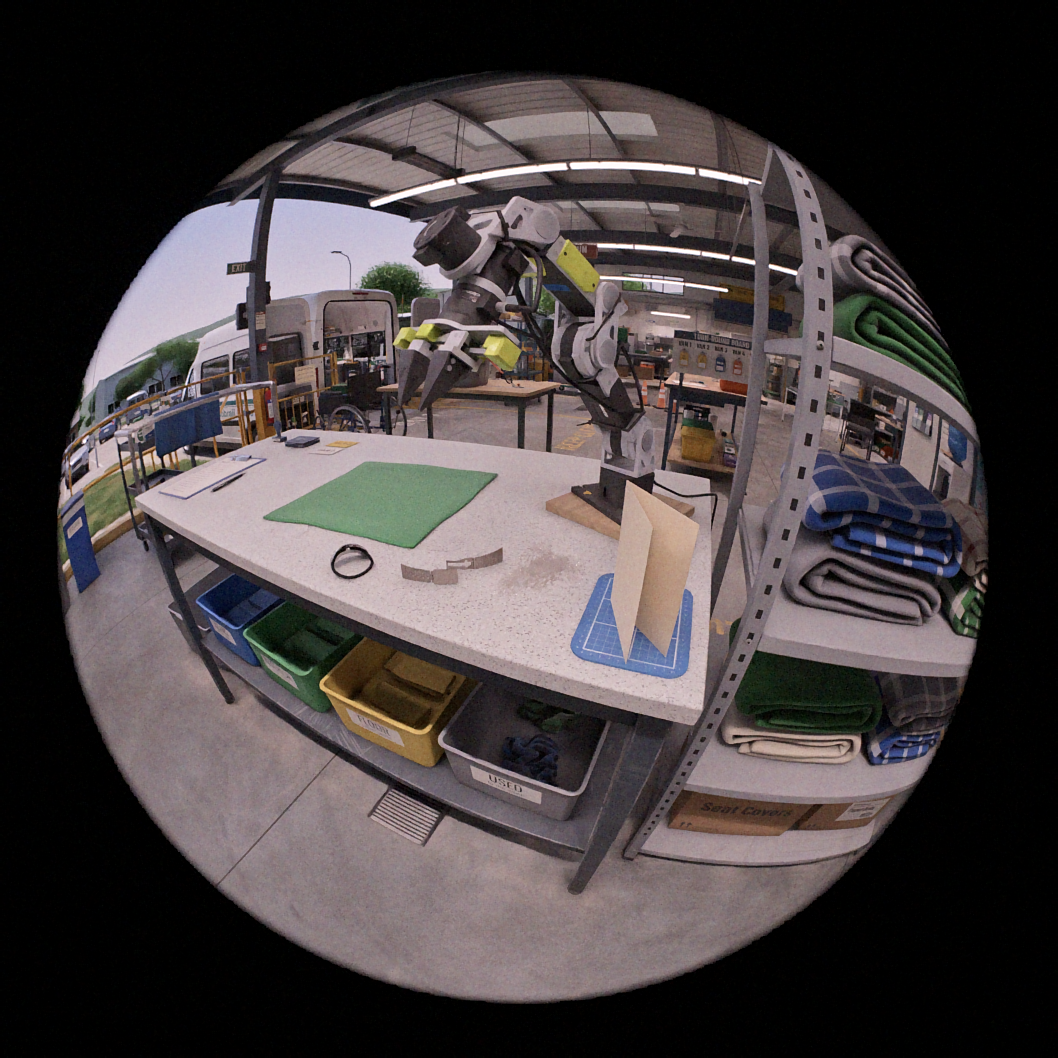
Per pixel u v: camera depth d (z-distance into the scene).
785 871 0.709
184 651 1.473
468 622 0.483
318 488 0.855
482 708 0.907
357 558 0.605
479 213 0.349
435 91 1.659
